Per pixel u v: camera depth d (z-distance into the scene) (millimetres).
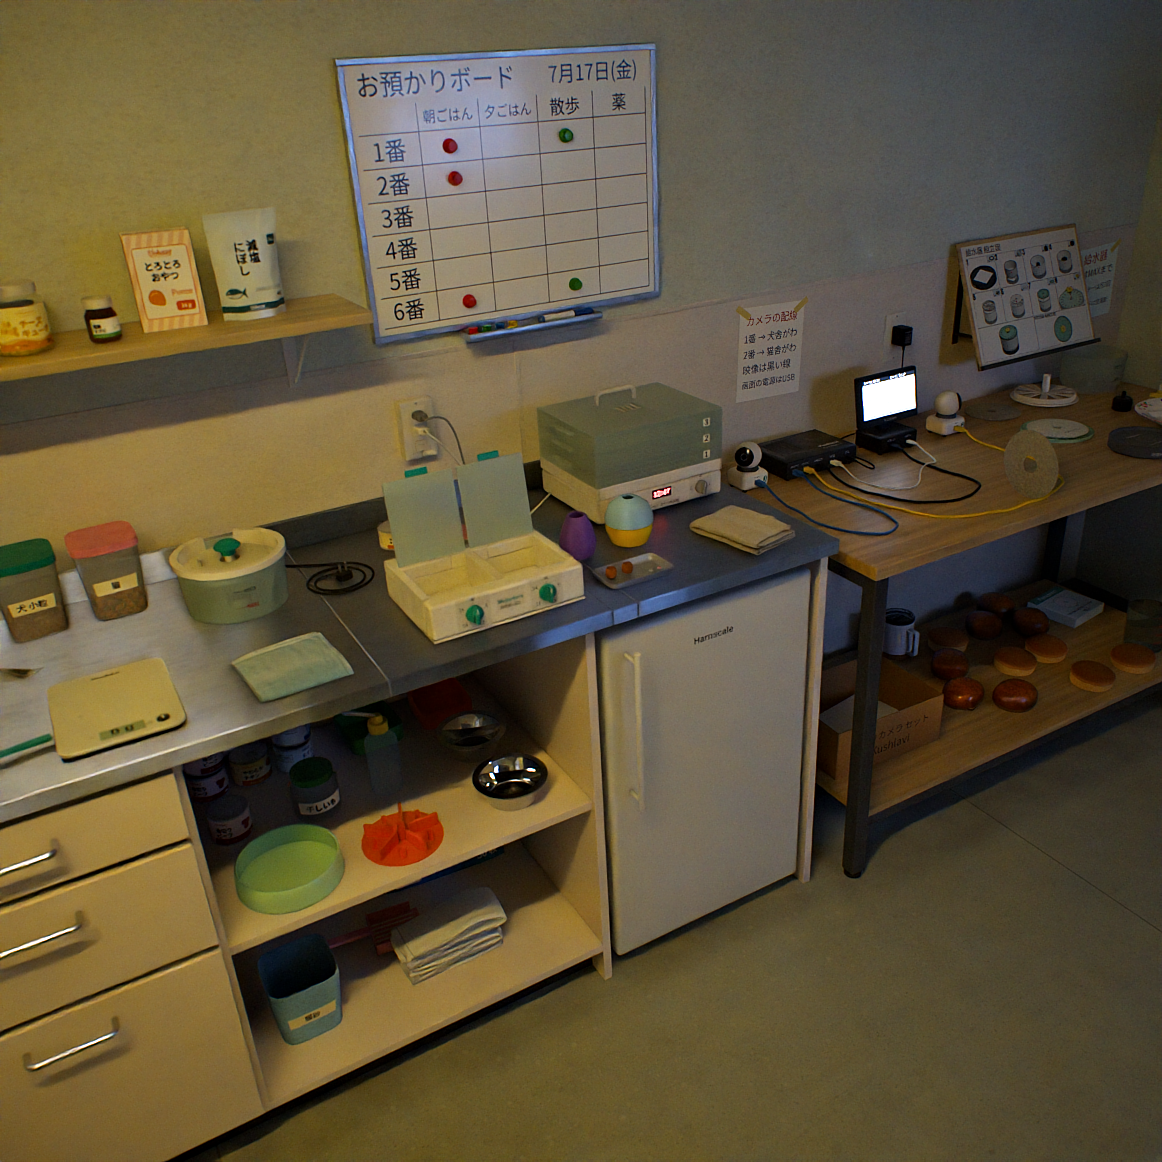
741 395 2509
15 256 1682
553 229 2099
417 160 1919
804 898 2343
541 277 2124
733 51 2171
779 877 2331
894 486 2366
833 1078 1934
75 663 1705
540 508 2198
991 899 2314
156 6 1654
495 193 2014
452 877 2318
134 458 1881
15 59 1591
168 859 1545
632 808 2019
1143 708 2934
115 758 1459
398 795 2018
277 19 1742
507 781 2035
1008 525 2151
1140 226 2985
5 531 1821
